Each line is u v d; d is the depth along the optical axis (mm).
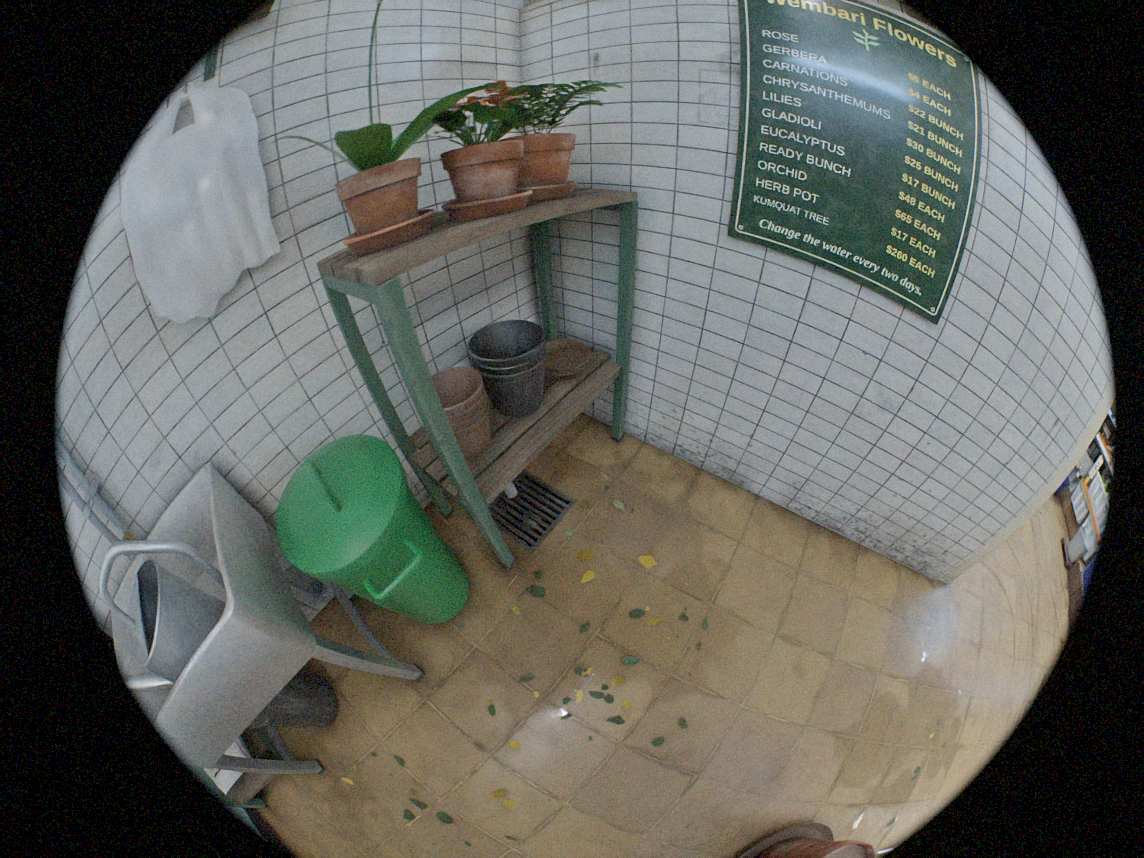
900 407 492
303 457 518
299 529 352
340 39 148
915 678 379
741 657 585
